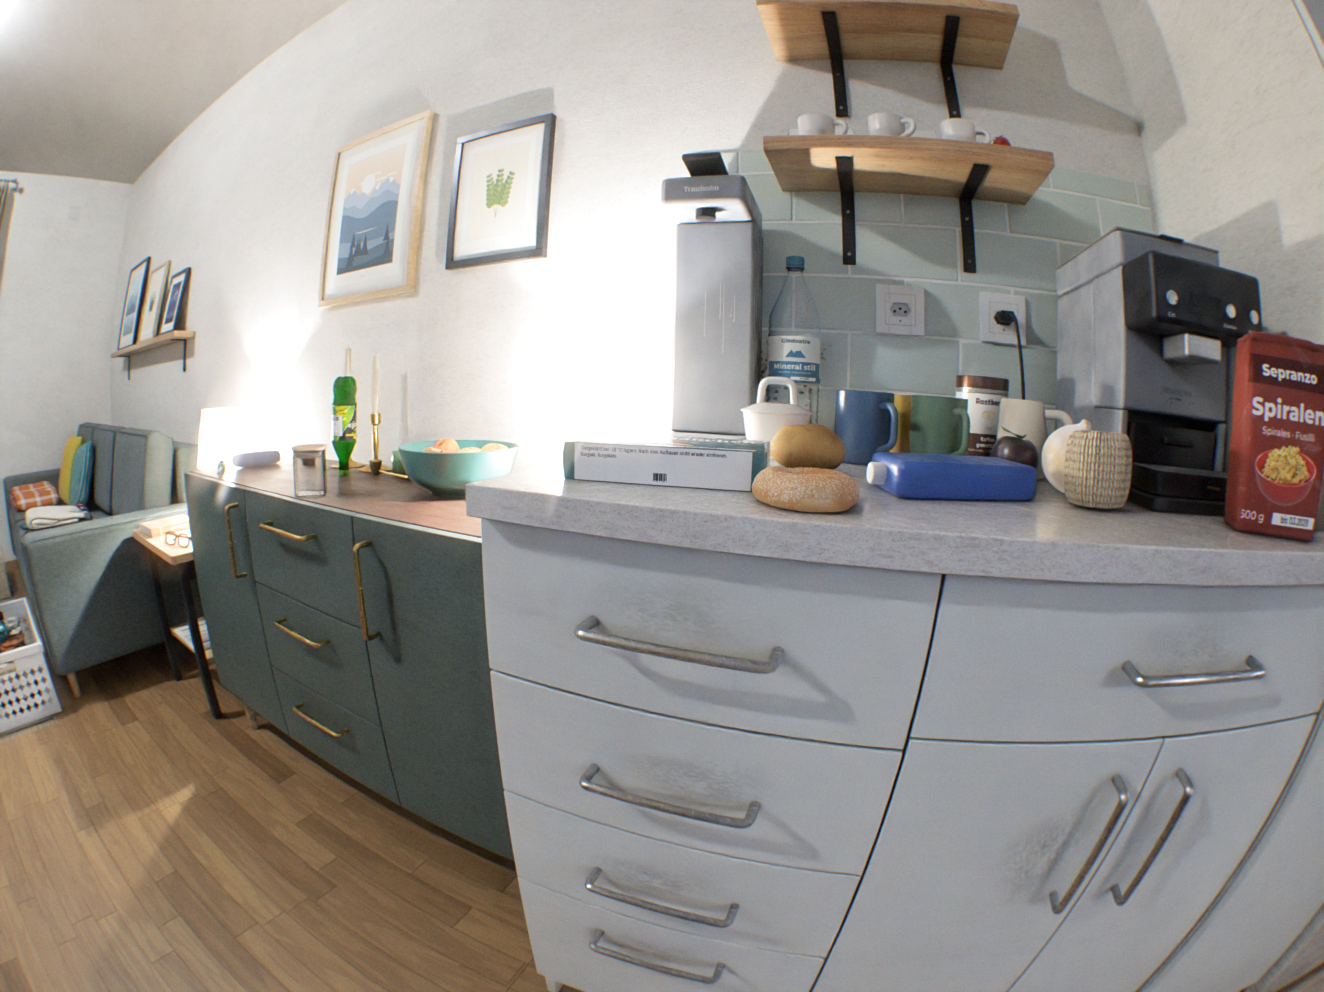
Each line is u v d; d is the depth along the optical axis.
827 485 0.408
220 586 1.091
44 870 0.375
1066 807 0.337
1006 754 0.359
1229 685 0.268
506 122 1.131
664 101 0.997
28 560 0.886
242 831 0.843
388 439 1.345
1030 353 0.813
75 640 1.028
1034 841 0.348
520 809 0.549
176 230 1.856
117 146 1.698
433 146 1.214
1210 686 0.278
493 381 1.205
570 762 0.512
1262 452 0.279
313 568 0.903
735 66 0.935
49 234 1.707
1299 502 0.248
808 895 0.435
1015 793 0.356
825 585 0.406
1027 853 0.351
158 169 2.007
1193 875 0.263
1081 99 0.687
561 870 0.543
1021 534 0.342
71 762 0.748
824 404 0.961
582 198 1.084
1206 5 0.276
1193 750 0.283
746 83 0.933
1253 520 0.289
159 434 1.506
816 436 0.610
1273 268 0.348
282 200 1.472
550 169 1.090
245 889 0.680
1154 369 0.470
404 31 1.230
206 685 1.216
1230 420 0.496
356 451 1.398
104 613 1.158
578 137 1.072
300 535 0.908
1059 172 0.738
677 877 0.486
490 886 0.893
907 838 0.395
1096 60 0.649
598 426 0.869
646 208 1.039
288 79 1.458
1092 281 0.568
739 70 0.933
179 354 1.854
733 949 0.475
